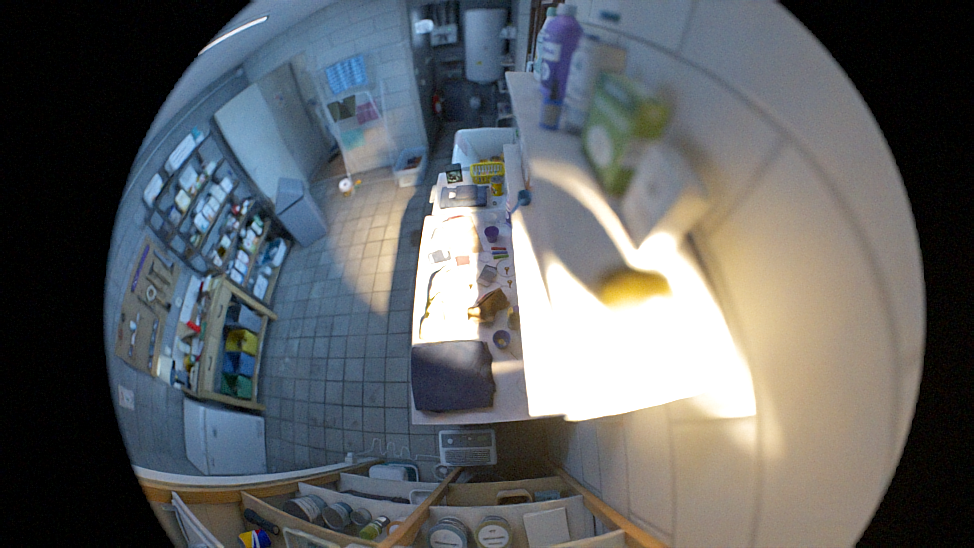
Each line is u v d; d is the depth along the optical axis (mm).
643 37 238
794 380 150
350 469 1098
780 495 123
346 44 1065
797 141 94
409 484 1014
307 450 1489
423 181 2648
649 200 247
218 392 1216
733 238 238
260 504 337
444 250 1172
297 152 2193
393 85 1761
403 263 2196
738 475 206
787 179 129
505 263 1176
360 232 2332
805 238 128
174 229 500
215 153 828
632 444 528
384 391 1761
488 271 1136
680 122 271
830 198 80
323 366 1786
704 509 249
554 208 318
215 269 1092
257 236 1721
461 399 905
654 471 421
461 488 1030
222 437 889
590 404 227
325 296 2034
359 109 1788
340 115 1569
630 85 215
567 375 238
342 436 1587
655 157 218
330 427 1600
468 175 1448
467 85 2750
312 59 1026
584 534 680
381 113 2054
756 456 185
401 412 1713
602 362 243
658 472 406
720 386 275
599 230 308
